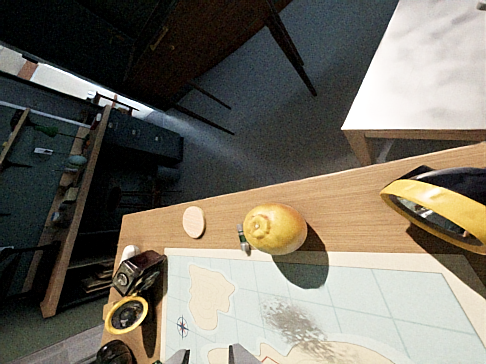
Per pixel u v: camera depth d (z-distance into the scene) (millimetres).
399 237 164
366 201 187
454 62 218
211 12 673
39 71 5499
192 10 661
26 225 1452
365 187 191
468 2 224
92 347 672
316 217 215
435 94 222
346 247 188
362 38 1120
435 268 145
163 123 3001
